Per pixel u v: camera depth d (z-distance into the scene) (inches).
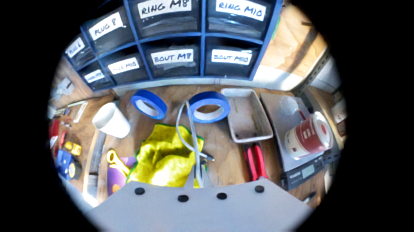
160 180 6.46
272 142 10.61
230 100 14.01
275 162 9.24
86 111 13.72
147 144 8.13
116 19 2.60
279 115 10.85
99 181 7.60
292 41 7.14
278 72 12.95
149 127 11.94
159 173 6.52
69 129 11.23
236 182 8.55
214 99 8.36
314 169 6.66
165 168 6.78
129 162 9.43
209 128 11.86
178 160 7.87
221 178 8.88
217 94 8.63
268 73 13.54
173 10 2.98
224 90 13.64
